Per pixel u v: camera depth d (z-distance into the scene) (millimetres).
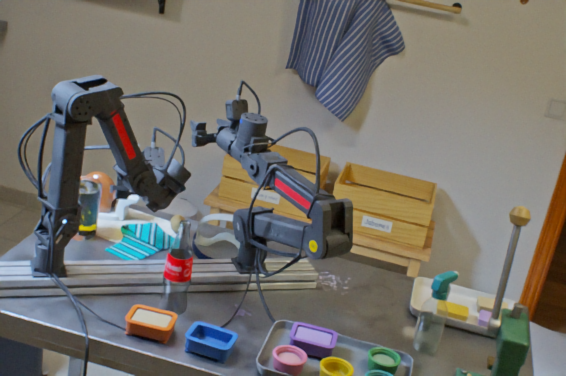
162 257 2036
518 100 3486
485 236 3709
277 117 3758
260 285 1960
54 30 3876
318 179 1731
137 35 3788
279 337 1785
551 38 3377
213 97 3798
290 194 1789
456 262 3780
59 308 1749
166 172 1862
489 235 3703
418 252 3384
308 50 3511
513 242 1605
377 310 1973
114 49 3836
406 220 3383
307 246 1736
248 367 1668
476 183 3642
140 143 3959
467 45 3463
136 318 1704
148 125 3919
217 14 3670
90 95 1655
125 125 1753
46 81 3970
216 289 1923
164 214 2266
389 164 3706
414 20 3481
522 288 3747
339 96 3483
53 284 1779
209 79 3775
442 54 3499
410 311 1983
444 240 3760
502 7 3383
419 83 3560
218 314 1835
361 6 3413
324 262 2161
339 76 3456
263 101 3749
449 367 1794
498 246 3710
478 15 3415
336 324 1881
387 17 3474
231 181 3509
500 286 1609
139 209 2268
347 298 2002
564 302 4237
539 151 3534
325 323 1877
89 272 1825
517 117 3510
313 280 2015
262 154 1865
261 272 1849
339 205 1731
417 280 2114
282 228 1820
